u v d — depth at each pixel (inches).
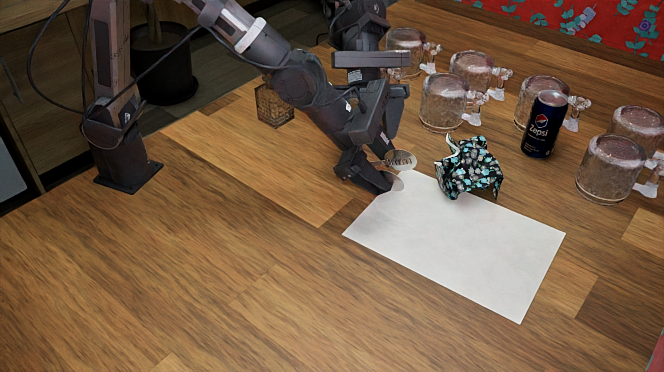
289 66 28.88
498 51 51.74
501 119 43.04
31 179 78.25
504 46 52.52
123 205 35.39
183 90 98.93
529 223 34.23
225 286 30.41
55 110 74.96
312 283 30.59
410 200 35.82
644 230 33.81
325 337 27.94
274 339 27.84
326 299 29.75
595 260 31.94
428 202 35.68
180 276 30.94
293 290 30.21
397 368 26.63
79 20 96.79
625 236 33.42
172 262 31.72
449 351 27.35
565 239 33.21
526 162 38.92
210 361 26.88
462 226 34.01
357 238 33.21
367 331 28.22
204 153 39.60
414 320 28.74
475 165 35.27
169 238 33.17
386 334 28.08
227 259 31.91
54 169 81.51
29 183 80.74
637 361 26.96
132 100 34.83
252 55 28.49
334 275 31.03
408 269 31.38
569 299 29.80
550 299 29.80
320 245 32.78
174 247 32.62
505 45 52.68
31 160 75.49
